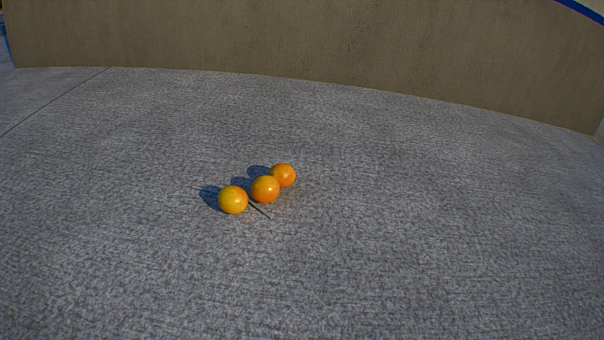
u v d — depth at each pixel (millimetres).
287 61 1601
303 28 1477
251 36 1524
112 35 1543
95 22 1488
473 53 1450
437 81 1583
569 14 1187
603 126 1924
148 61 1646
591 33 1214
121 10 1444
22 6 1384
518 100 1579
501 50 1410
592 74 1370
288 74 1650
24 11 1409
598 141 1575
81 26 1502
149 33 1534
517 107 1609
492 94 1583
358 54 1540
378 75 1603
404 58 1524
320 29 1473
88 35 1541
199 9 1440
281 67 1626
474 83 1558
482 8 1287
